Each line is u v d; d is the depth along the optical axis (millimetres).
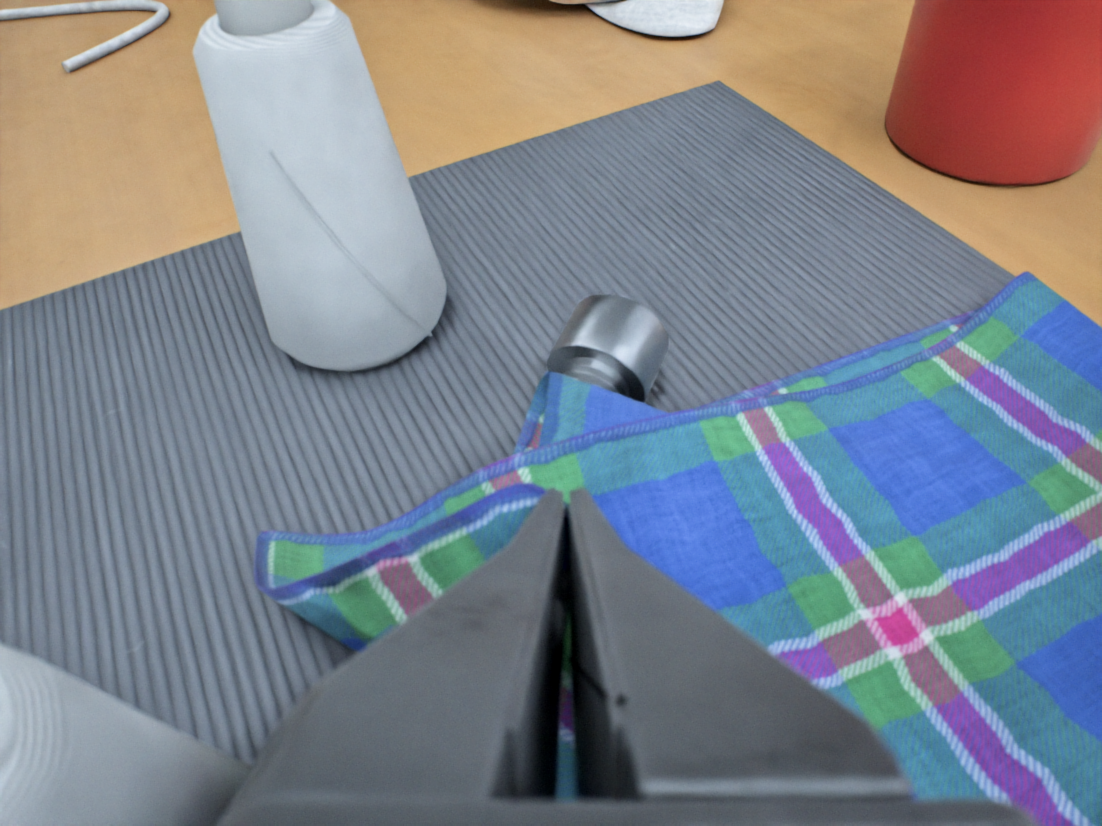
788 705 67
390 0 468
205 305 277
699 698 68
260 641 190
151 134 373
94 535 213
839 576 188
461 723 64
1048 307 232
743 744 61
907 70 310
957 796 155
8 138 380
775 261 277
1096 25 258
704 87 365
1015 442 212
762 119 343
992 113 287
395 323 235
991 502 200
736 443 208
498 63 402
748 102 354
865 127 342
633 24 415
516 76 391
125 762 86
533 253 287
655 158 326
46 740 77
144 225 321
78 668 187
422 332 245
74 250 312
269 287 226
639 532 193
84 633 194
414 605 156
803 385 235
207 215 323
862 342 247
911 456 211
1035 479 203
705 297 266
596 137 340
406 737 62
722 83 367
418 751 61
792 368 241
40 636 194
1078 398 214
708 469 203
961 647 176
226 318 272
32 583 204
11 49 455
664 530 195
